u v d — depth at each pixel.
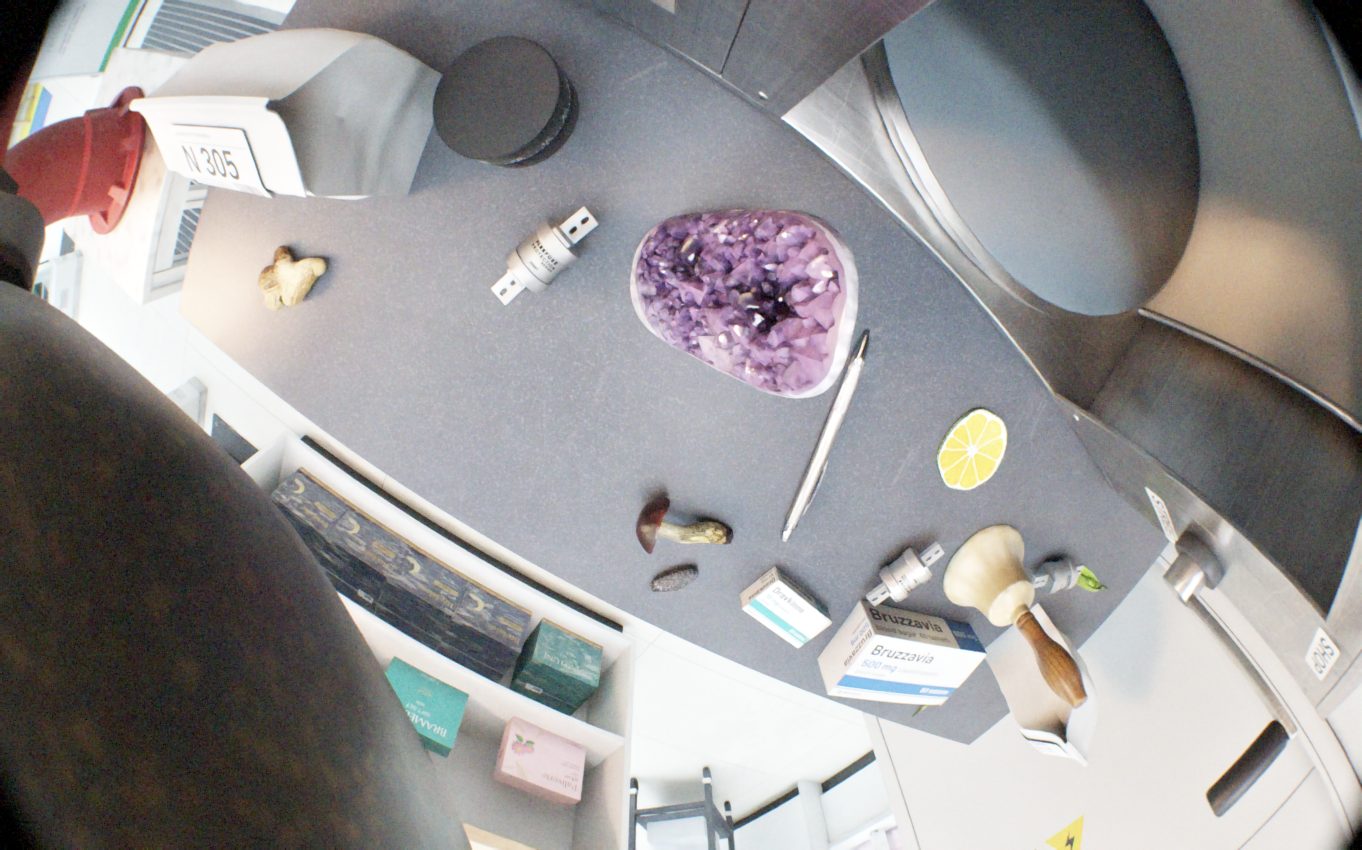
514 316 0.278
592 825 1.031
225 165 0.129
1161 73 0.163
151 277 0.327
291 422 1.248
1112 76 0.175
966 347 0.293
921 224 0.247
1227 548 0.153
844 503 0.338
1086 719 0.328
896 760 0.760
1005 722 0.619
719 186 0.252
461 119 0.186
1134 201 0.214
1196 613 0.181
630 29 0.204
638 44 0.213
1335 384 0.084
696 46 0.186
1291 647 0.100
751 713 1.825
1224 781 0.101
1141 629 0.484
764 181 0.251
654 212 0.257
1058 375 0.287
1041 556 0.374
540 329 0.282
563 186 0.248
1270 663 0.240
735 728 1.867
